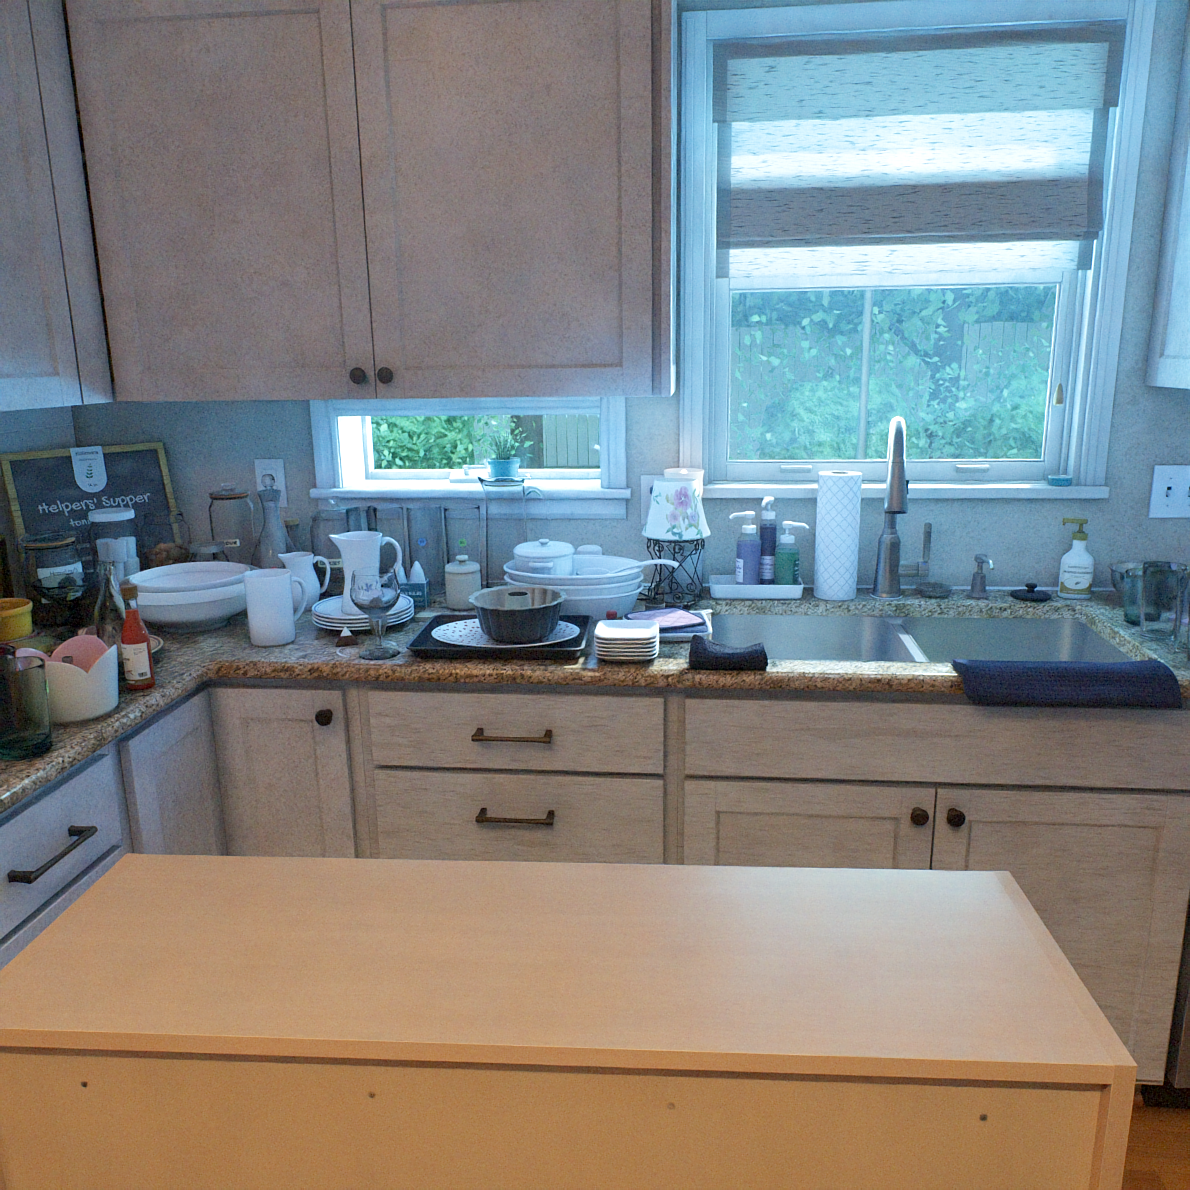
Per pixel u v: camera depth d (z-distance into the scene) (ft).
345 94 6.052
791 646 7.198
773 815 5.832
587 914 3.266
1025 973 2.925
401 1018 2.767
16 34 5.703
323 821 6.139
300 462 7.744
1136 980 5.837
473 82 5.977
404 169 6.140
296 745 6.058
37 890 4.481
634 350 6.233
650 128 5.913
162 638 6.409
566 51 5.881
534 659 5.852
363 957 3.051
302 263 6.345
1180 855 5.601
